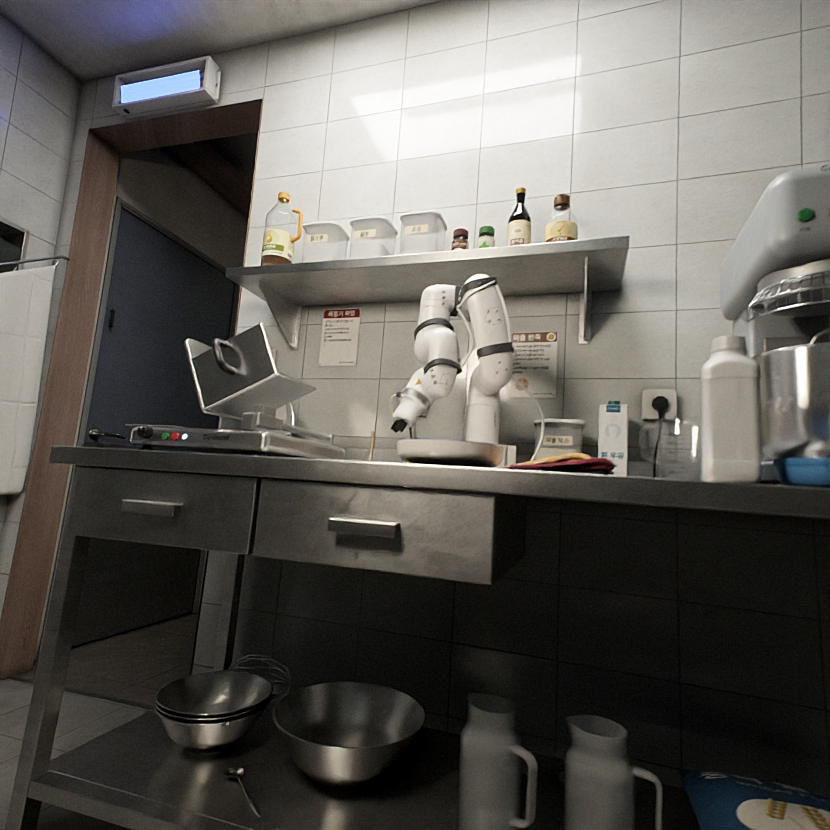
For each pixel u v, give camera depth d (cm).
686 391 145.5
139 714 185.0
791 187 98.9
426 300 128.9
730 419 81.1
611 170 162.3
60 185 236.6
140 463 109.6
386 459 165.4
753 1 157.5
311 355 185.0
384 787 113.8
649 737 135.3
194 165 305.7
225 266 340.8
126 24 213.3
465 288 121.4
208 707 135.2
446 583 157.2
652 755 134.5
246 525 100.8
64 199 237.3
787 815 95.9
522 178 171.0
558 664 144.3
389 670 158.3
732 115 154.0
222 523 102.5
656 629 138.5
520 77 177.1
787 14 154.0
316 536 95.8
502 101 177.8
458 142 180.5
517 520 116.3
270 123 207.8
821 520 131.6
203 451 133.3
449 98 184.4
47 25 217.8
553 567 148.7
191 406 315.4
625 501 79.8
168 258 296.6
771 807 98.0
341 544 94.1
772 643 130.6
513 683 147.1
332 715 131.1
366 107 194.8
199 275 319.9
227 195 334.6
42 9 210.7
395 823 102.3
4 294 206.0
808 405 94.6
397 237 181.9
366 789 112.7
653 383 148.4
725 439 81.0
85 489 114.5
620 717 137.9
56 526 227.5
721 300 133.1
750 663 131.3
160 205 289.6
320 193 195.1
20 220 220.7
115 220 262.5
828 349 94.1
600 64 169.0
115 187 252.0
